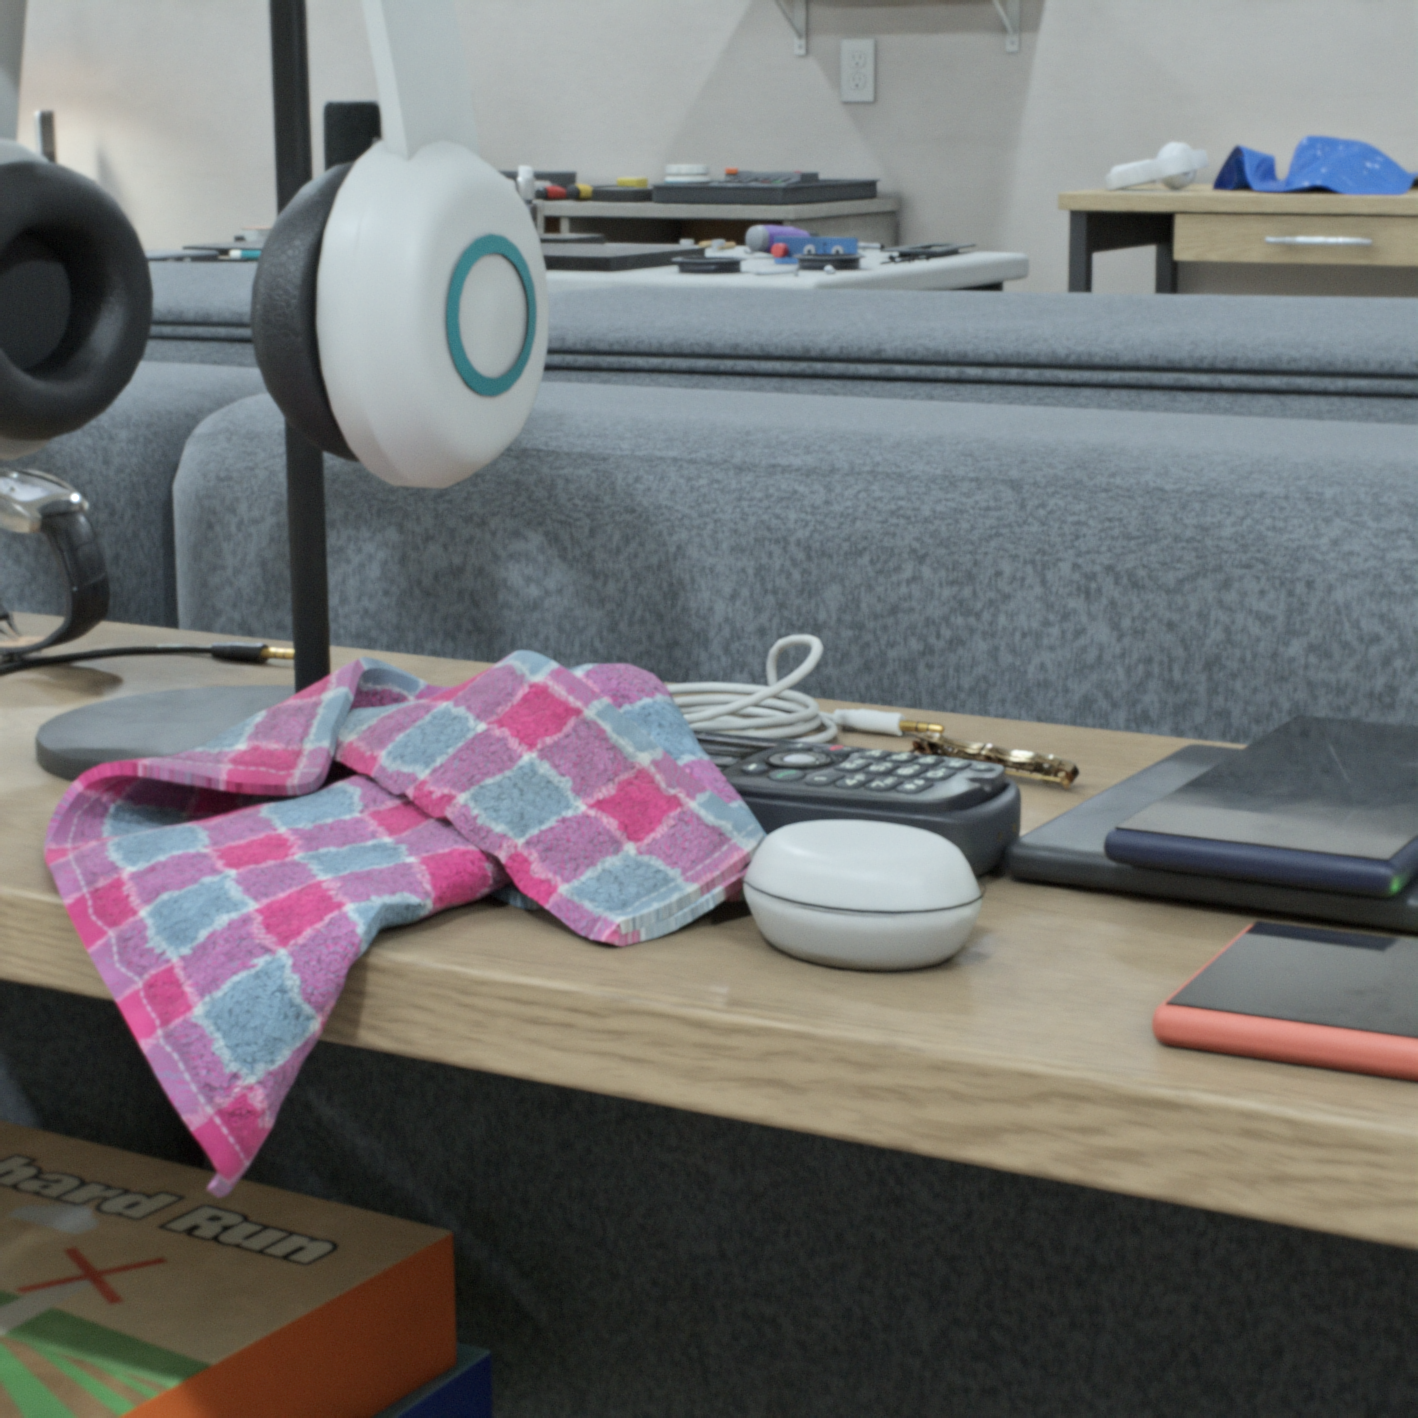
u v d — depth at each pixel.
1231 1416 0.949
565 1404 1.090
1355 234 4.442
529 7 5.641
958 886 0.641
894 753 0.752
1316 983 0.603
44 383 0.859
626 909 0.668
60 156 6.303
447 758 0.716
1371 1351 0.921
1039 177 5.179
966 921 0.641
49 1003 1.183
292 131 0.859
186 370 1.221
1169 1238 0.947
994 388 1.122
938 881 0.638
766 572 0.978
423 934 0.676
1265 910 0.690
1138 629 0.913
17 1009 1.192
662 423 1.020
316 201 0.769
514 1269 1.090
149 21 6.112
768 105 5.422
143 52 6.136
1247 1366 0.942
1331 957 0.621
